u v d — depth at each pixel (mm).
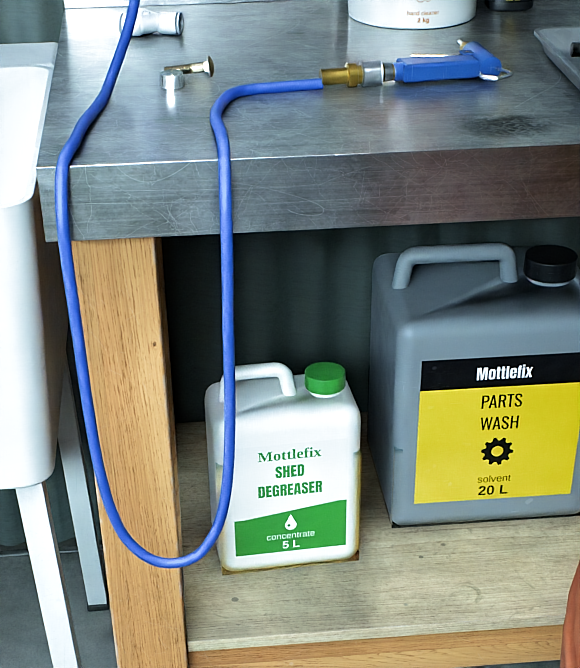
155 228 1253
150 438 1449
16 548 2234
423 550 1800
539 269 1730
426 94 1379
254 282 1978
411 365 1685
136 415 1430
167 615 1602
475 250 1723
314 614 1687
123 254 1318
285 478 1675
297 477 1677
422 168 1245
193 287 1979
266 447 1642
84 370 1302
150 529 1523
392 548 1805
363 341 2047
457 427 1747
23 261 1280
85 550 2024
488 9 1673
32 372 1361
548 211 1284
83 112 1340
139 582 1567
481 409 1734
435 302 1705
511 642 1713
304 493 1694
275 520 1711
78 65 1481
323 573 1759
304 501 1701
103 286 1336
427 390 1709
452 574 1755
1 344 1327
